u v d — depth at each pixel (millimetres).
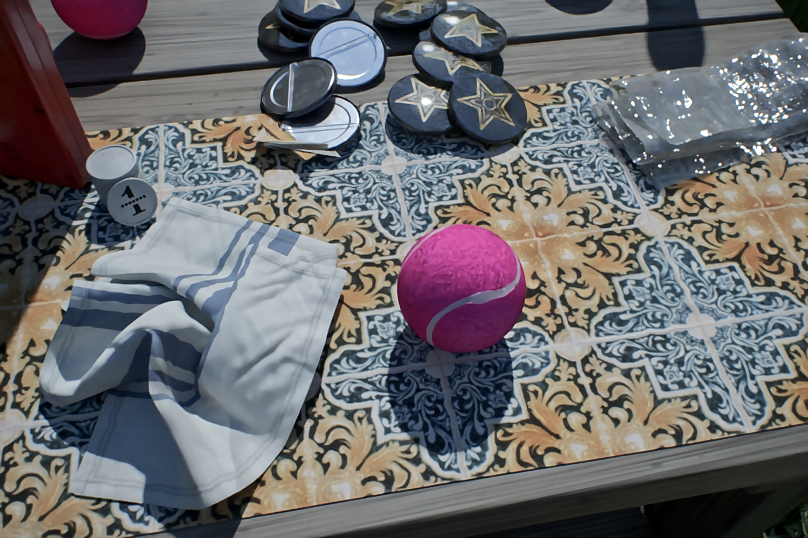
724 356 414
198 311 402
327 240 456
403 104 508
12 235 454
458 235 376
